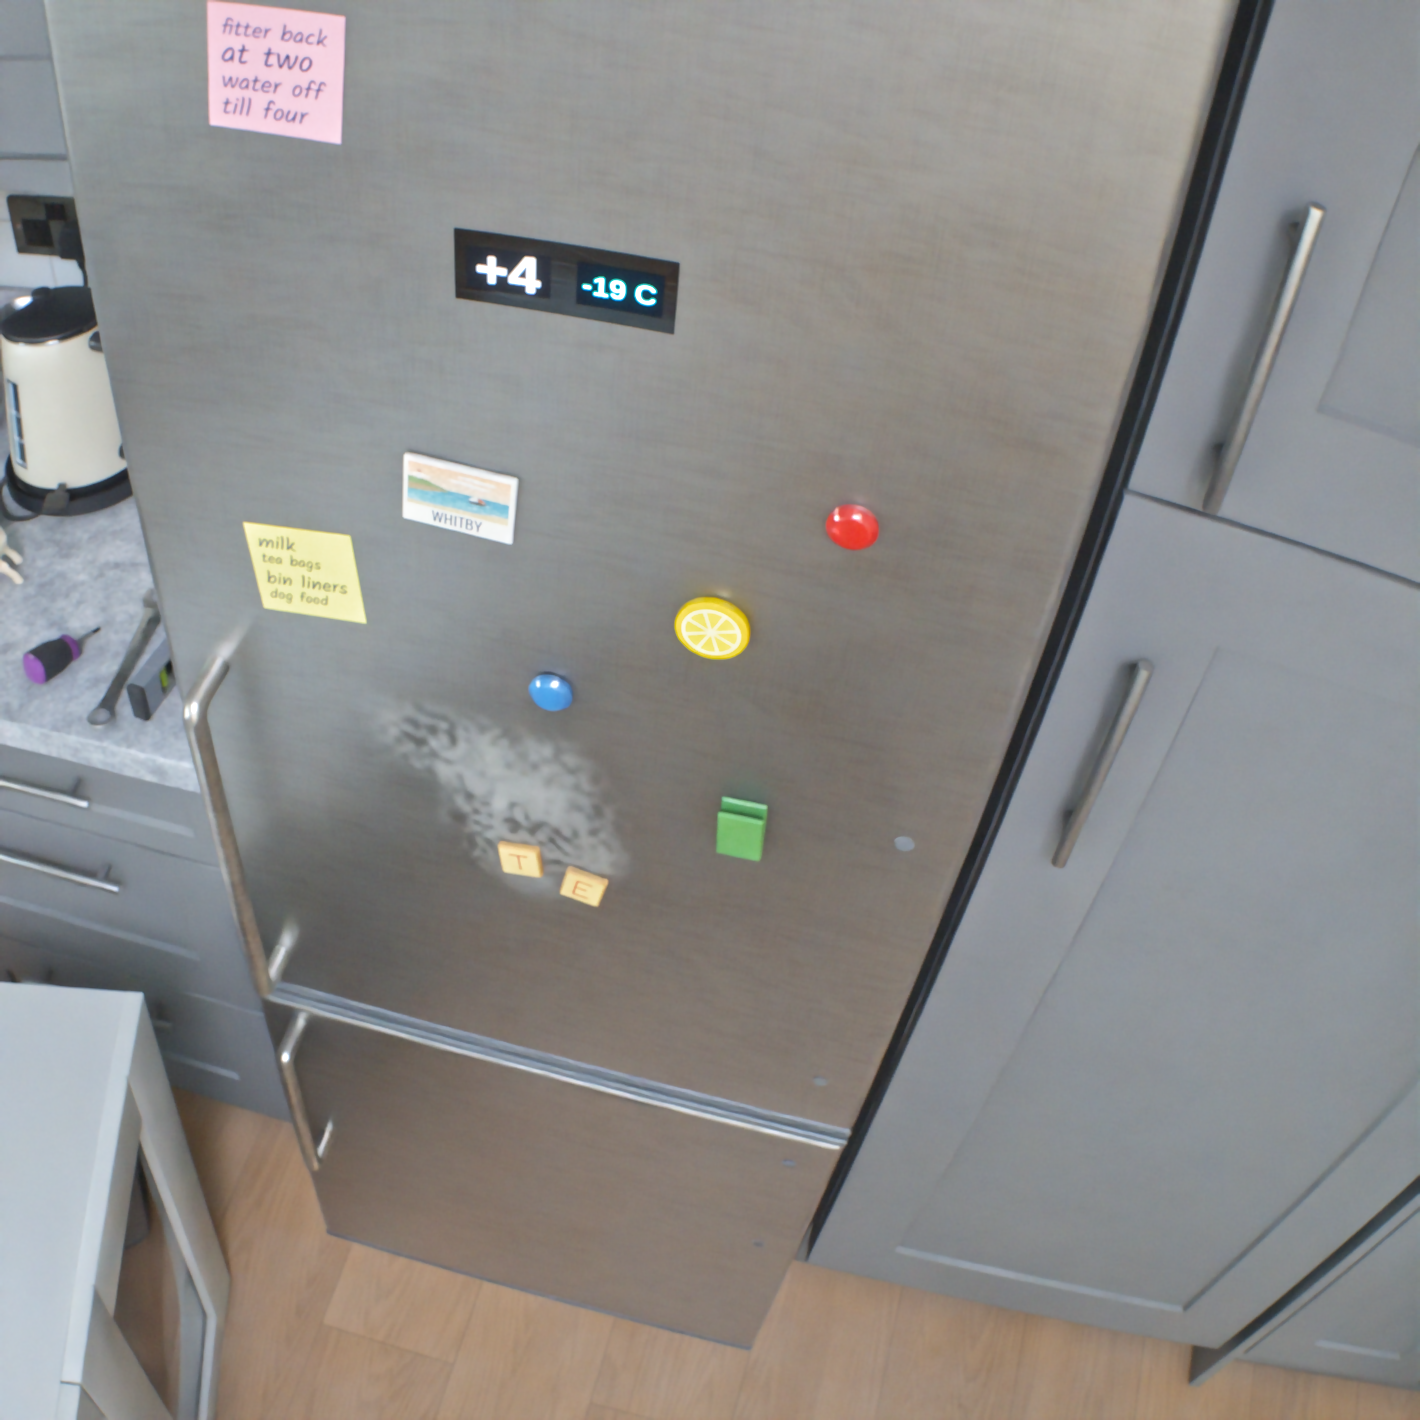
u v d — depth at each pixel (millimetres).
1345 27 552
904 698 871
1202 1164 1388
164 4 626
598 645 913
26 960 1776
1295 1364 1819
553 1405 1834
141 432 874
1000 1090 1383
